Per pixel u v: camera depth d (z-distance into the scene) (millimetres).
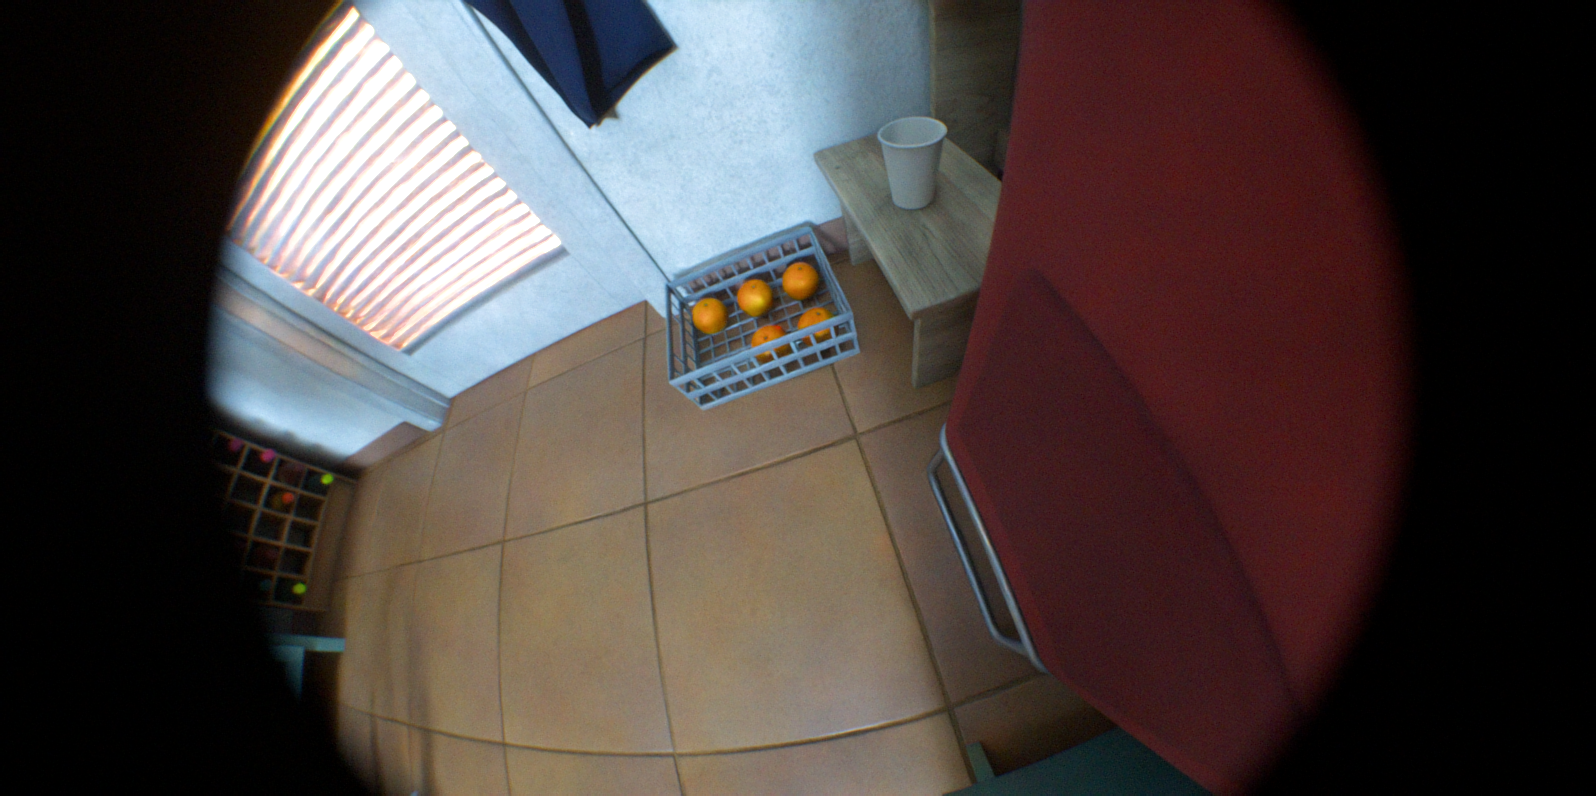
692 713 398
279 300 429
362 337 610
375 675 488
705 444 607
